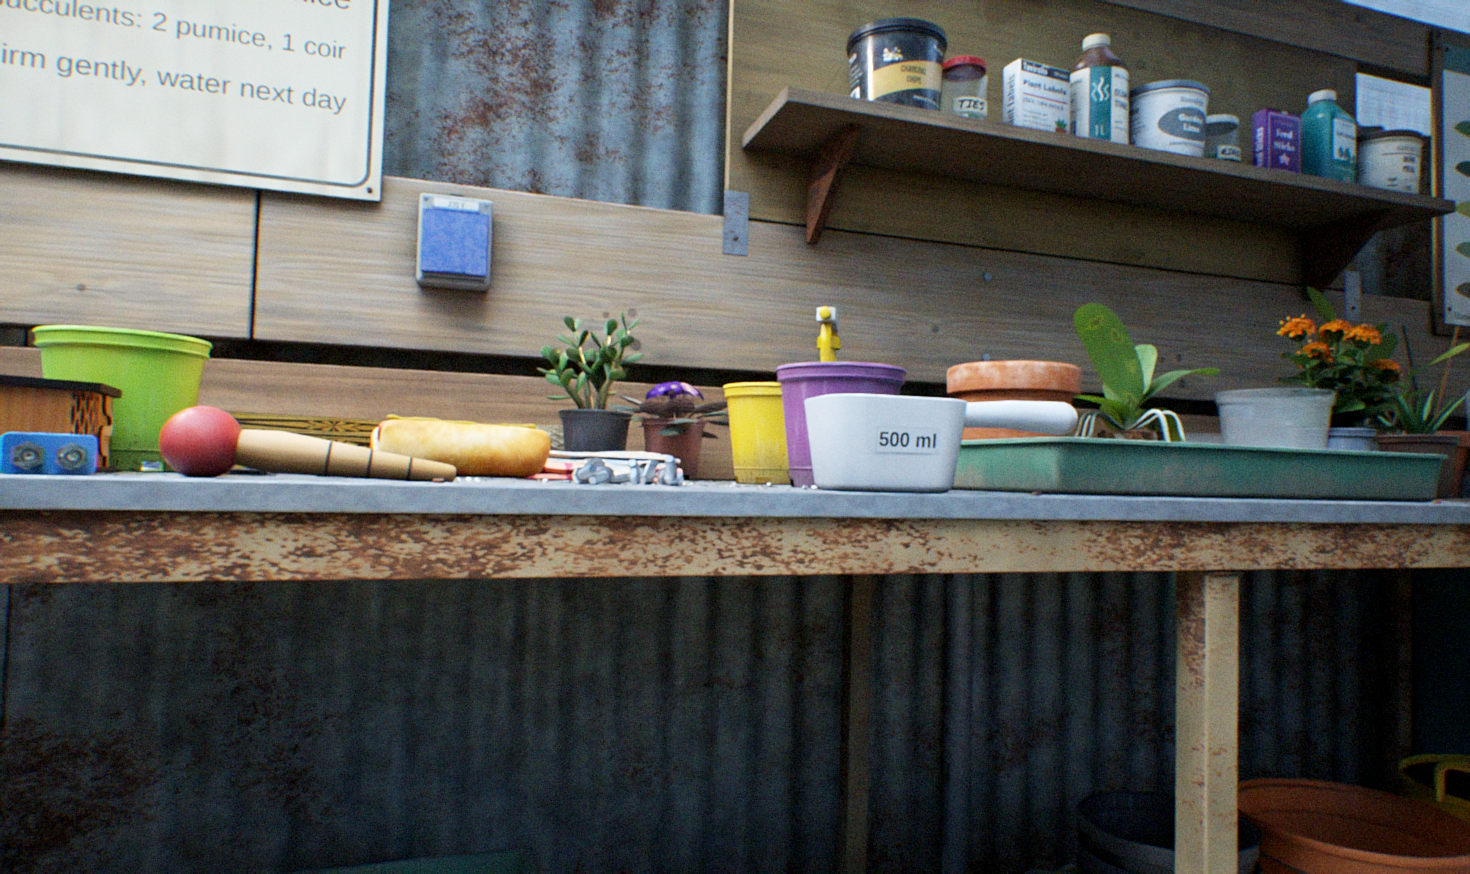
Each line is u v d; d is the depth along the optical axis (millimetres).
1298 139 1633
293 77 1218
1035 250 1605
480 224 1248
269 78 1208
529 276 1323
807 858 1551
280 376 1189
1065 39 1641
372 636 1346
